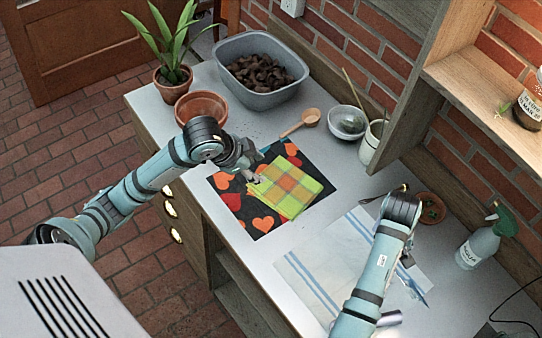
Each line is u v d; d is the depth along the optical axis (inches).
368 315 25.65
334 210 44.13
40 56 84.67
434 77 29.66
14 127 90.21
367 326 25.22
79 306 10.54
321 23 50.22
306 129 50.45
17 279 9.67
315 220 43.21
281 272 39.44
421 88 33.12
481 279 40.55
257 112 51.32
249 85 52.06
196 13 116.39
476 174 40.88
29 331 8.52
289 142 48.93
